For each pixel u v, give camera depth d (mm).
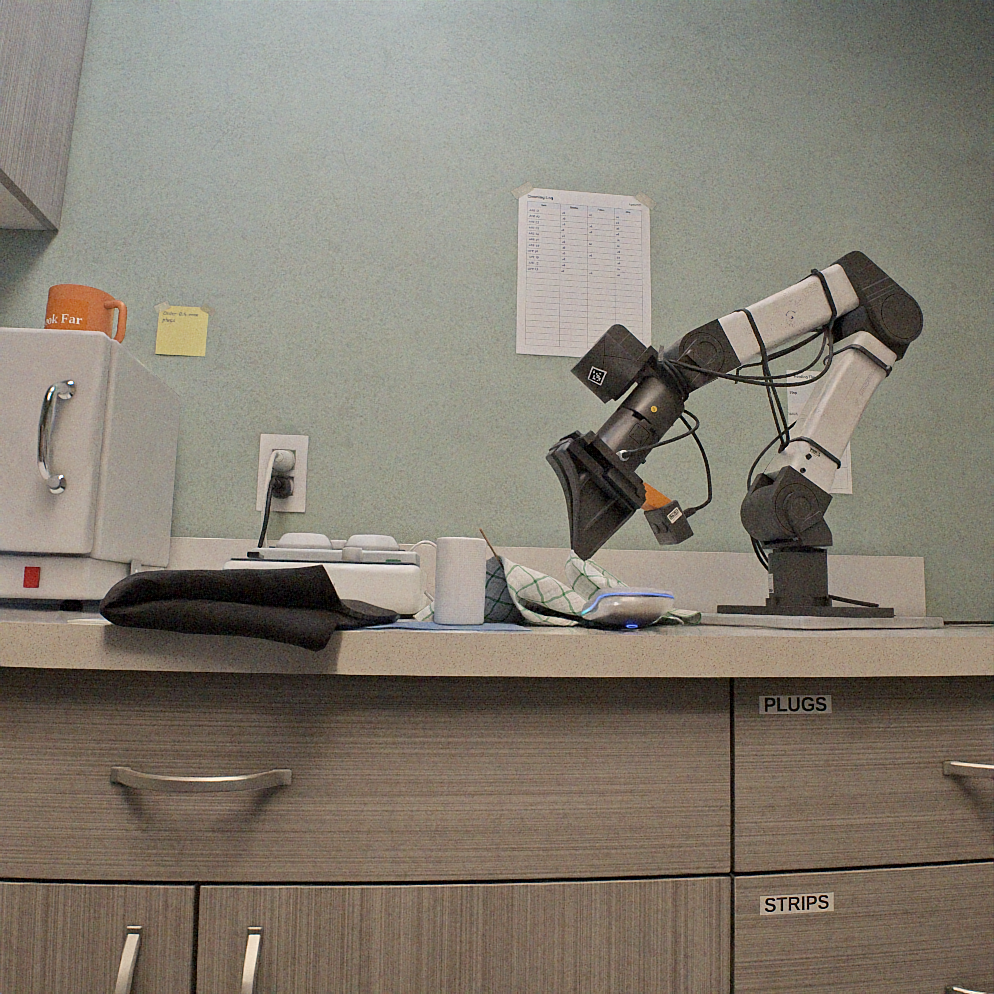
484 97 1258
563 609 713
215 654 529
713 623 821
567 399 1206
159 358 1144
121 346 860
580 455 783
